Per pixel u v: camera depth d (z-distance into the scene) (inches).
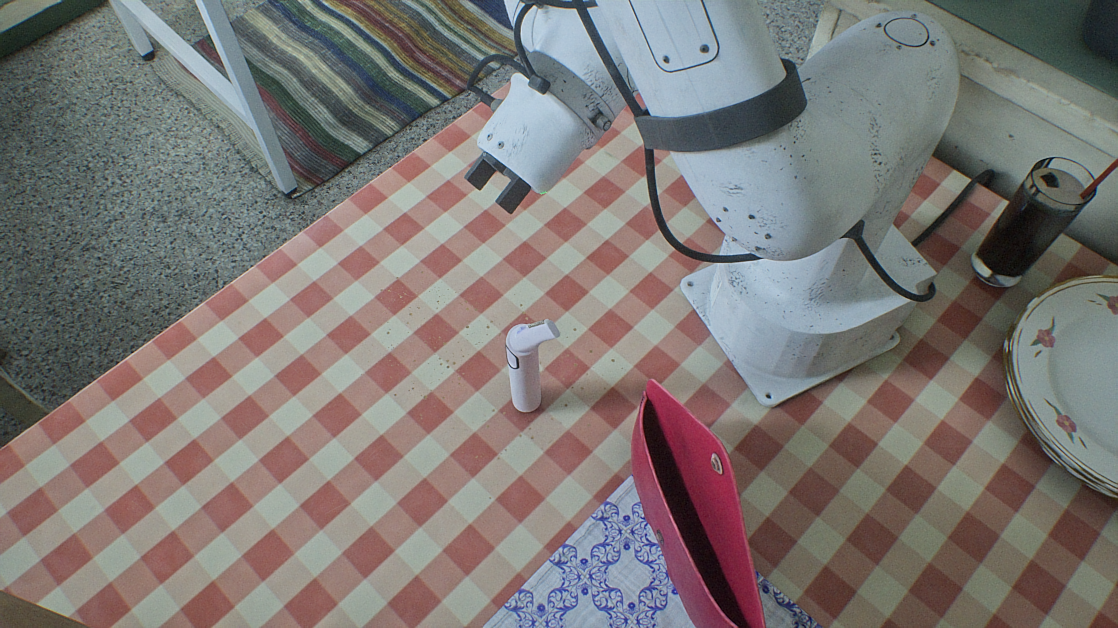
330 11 80.33
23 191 69.58
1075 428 23.64
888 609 22.08
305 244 28.43
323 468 24.30
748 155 15.10
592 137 23.42
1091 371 24.85
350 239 28.51
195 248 66.36
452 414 25.13
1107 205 28.38
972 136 30.44
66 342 62.10
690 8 13.78
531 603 22.23
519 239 28.42
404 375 25.82
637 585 22.45
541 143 22.92
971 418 24.84
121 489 24.06
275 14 80.04
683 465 21.05
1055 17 28.63
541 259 27.99
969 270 27.54
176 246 66.48
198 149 71.72
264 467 24.34
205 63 64.90
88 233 67.26
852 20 30.97
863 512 23.42
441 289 27.42
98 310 63.50
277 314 27.02
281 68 76.43
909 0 29.29
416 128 72.64
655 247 28.19
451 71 75.83
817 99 16.26
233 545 23.18
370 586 22.55
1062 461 23.14
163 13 80.75
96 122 73.49
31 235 67.23
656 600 22.24
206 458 24.51
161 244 66.60
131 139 72.41
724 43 13.98
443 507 23.65
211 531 23.39
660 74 14.97
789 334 23.25
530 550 23.00
